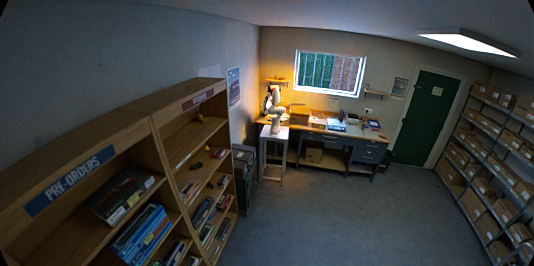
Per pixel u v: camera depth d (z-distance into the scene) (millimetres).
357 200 2591
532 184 1104
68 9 448
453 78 2352
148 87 1004
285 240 2032
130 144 649
